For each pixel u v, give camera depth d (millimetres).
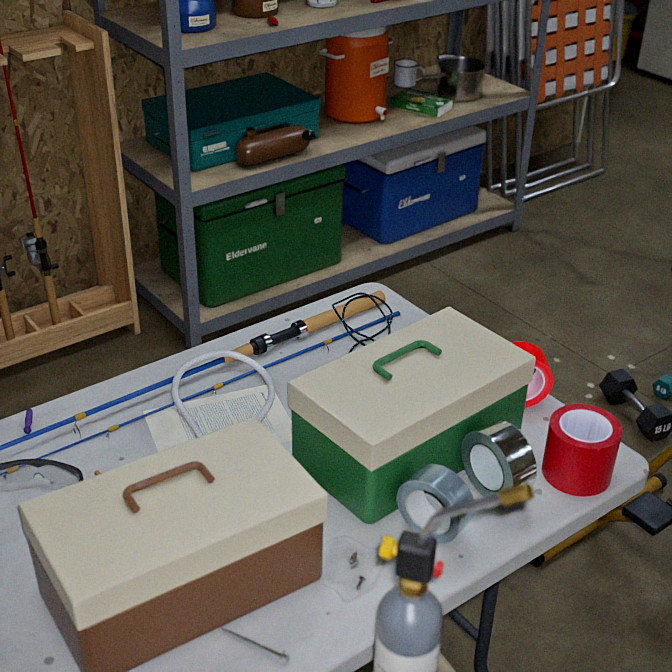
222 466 1385
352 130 3322
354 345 1924
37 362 3139
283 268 3346
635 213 4098
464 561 1470
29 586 1414
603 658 2230
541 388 1757
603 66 4203
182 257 3013
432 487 1444
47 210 3173
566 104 4529
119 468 1378
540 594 2383
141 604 1245
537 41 3564
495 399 1599
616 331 3352
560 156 4573
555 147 4626
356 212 3672
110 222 3128
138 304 3437
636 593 2391
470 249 3813
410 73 3649
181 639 1321
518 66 3897
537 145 4538
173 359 1886
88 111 2978
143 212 3399
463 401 1538
